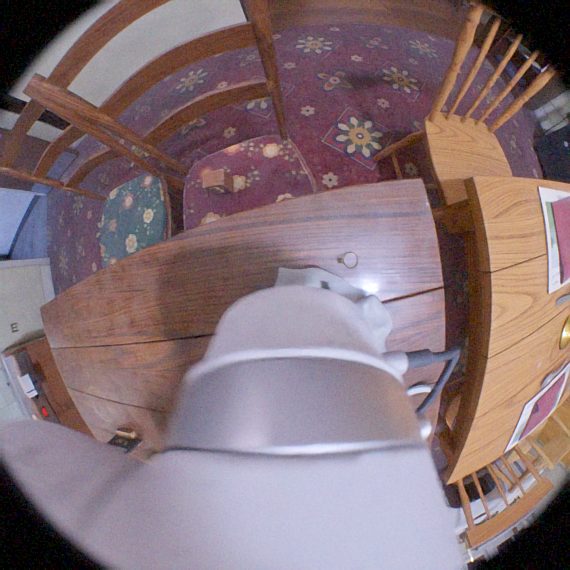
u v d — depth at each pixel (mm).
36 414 487
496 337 225
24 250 1406
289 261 248
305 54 796
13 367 449
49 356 809
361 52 747
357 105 832
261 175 510
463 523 348
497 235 207
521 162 695
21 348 569
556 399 200
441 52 626
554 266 182
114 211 578
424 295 234
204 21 529
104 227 592
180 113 311
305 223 240
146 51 586
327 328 68
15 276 797
